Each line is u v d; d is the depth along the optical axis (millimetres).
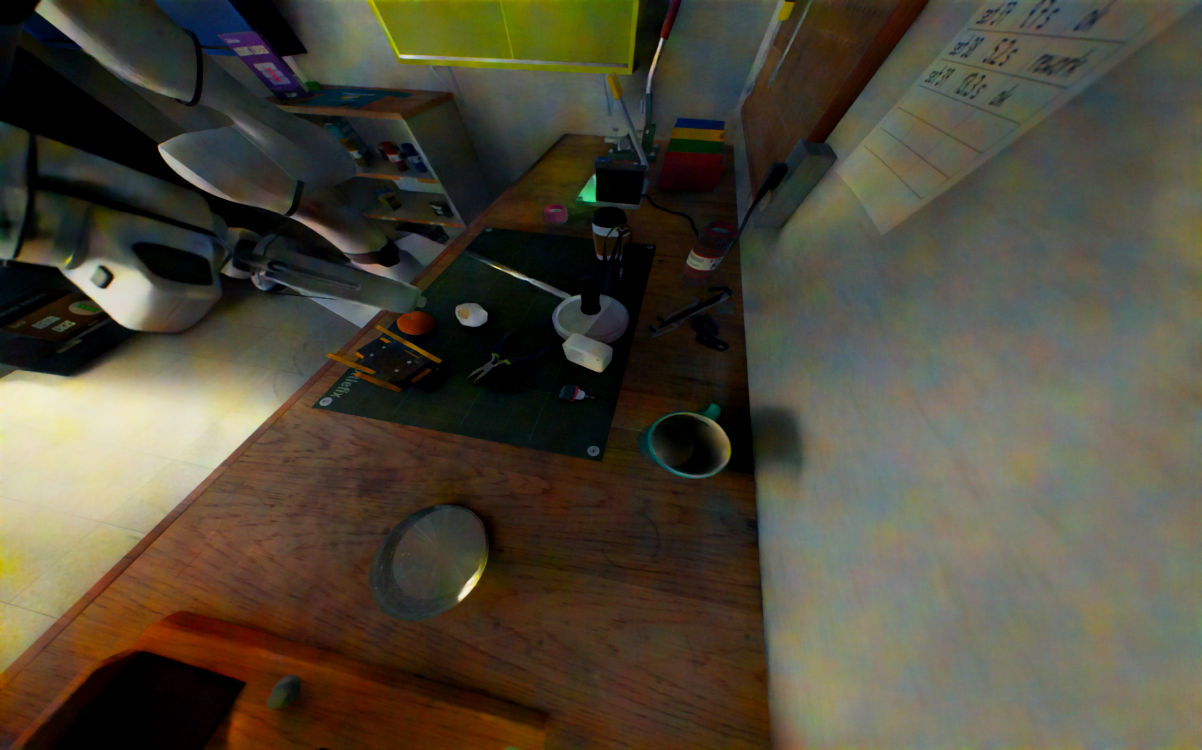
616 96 483
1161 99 106
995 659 110
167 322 151
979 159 161
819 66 370
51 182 116
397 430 326
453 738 184
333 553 256
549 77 1090
